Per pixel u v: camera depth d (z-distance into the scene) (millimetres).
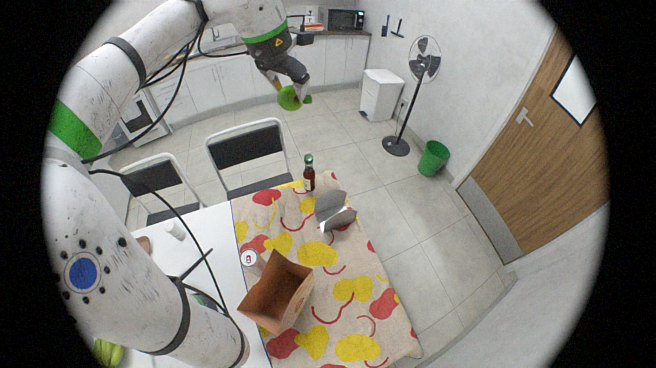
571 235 655
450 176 1786
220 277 577
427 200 1687
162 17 169
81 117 104
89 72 99
